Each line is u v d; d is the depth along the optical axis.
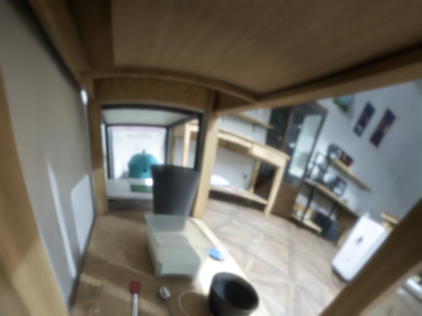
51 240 0.313
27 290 0.108
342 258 0.630
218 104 0.281
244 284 0.344
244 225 1.142
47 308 0.142
